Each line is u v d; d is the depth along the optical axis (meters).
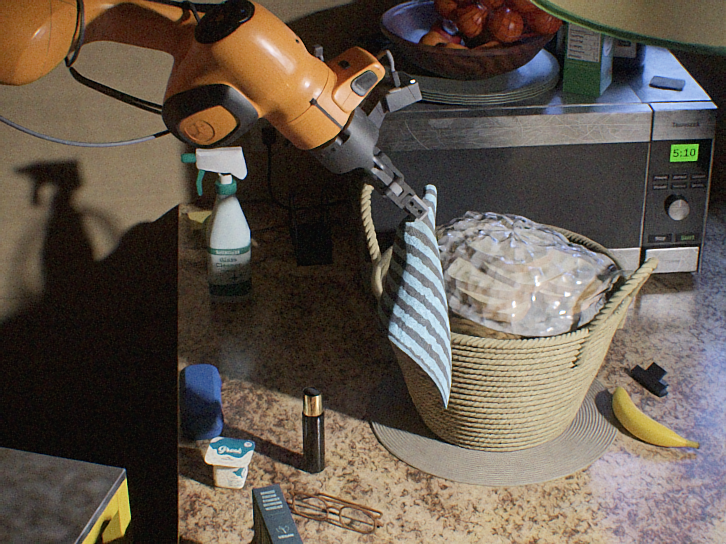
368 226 2.141
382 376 2.298
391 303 1.747
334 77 1.598
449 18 2.504
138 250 2.894
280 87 1.550
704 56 2.841
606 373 2.305
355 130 1.616
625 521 1.969
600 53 2.419
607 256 2.162
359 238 2.559
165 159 2.811
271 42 1.529
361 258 2.541
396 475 2.066
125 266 2.907
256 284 2.563
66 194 2.819
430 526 1.962
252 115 1.574
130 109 2.755
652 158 2.455
